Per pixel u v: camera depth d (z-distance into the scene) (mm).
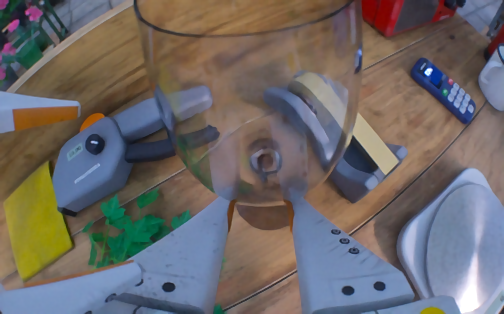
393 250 224
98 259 244
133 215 263
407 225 216
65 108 96
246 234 247
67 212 247
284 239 242
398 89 299
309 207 133
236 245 243
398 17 294
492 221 187
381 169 199
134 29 244
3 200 284
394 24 306
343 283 75
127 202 271
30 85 206
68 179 248
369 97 297
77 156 259
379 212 244
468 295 161
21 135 242
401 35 341
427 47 329
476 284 163
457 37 340
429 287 178
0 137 217
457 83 298
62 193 241
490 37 1247
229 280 230
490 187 231
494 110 274
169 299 69
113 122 273
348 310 67
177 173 281
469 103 267
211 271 86
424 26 351
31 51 1168
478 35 344
